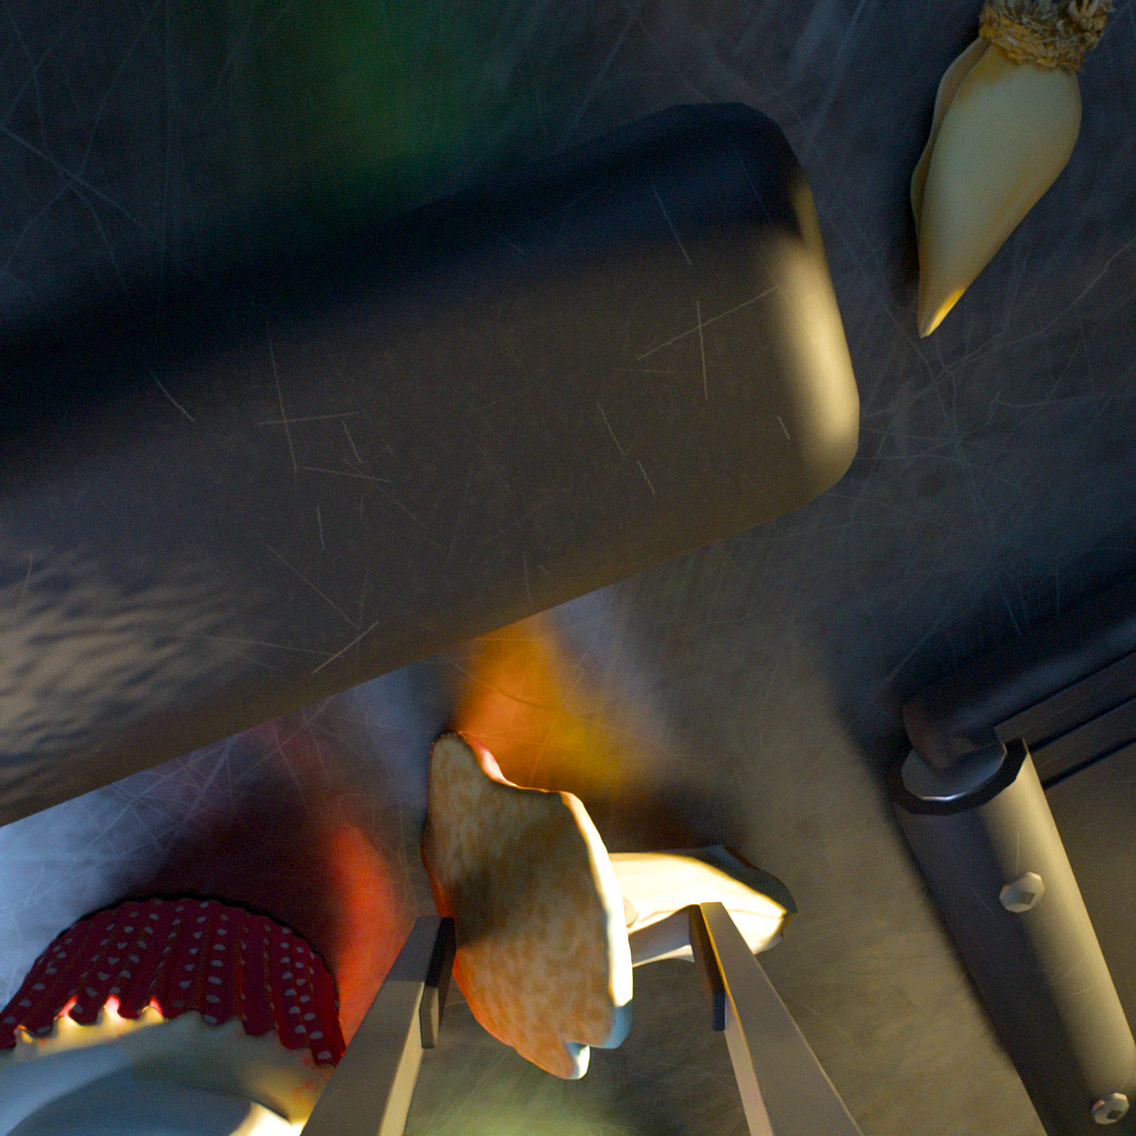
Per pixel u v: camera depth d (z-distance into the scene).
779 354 0.139
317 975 0.207
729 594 0.191
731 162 0.128
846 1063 0.258
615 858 0.192
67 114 0.139
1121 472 0.194
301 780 0.193
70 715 0.144
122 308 0.151
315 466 0.134
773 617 0.195
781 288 0.135
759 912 0.201
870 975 0.245
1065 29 0.149
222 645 0.143
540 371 0.134
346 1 0.139
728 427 0.142
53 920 0.197
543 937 0.167
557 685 0.194
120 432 0.129
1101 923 0.228
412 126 0.147
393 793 0.198
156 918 0.194
